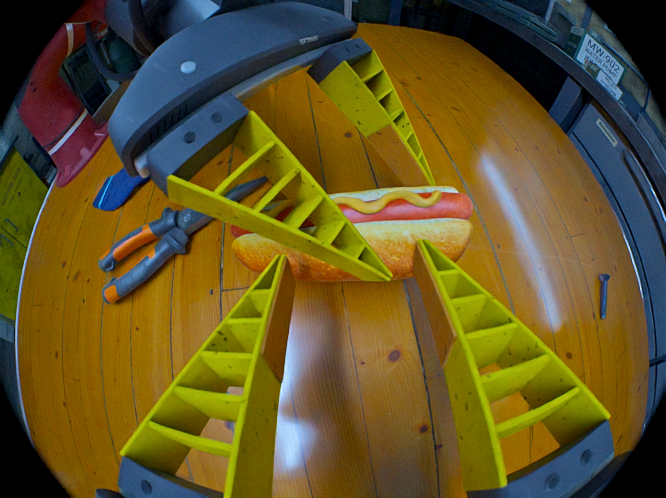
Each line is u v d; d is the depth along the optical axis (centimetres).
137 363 18.0
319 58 11.3
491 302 7.1
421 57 45.0
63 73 62.9
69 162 27.9
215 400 5.7
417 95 35.6
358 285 21.9
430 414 17.2
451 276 8.6
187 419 6.1
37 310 18.2
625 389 13.6
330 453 15.9
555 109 42.2
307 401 17.8
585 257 23.4
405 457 15.6
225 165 27.9
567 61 27.8
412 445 16.0
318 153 28.5
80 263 22.1
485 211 25.6
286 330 9.5
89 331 18.6
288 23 8.3
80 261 22.2
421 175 14.6
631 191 24.7
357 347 19.7
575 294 21.2
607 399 14.2
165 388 17.3
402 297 21.5
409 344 19.8
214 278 22.0
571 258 23.3
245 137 9.4
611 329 18.6
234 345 8.4
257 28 7.4
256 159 8.4
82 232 24.2
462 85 39.6
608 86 20.5
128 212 25.3
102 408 15.0
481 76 43.9
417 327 20.4
